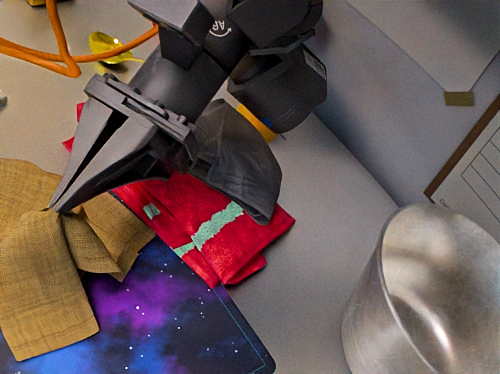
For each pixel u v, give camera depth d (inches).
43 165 21.55
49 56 18.82
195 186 19.88
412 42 19.91
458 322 19.34
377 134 23.78
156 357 18.33
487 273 17.85
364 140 24.58
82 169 16.32
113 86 15.93
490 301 17.94
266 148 21.75
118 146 15.73
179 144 17.32
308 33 16.44
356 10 21.56
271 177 20.52
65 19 26.36
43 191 19.52
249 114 22.26
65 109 23.17
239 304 19.82
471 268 18.30
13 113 22.69
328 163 24.04
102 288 19.25
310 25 14.52
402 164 23.25
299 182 23.13
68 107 23.25
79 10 26.91
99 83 16.02
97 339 18.35
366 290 16.71
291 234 21.68
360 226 22.53
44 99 23.31
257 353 18.89
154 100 16.43
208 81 16.54
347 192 23.36
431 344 19.91
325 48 24.06
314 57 17.13
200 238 19.32
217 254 19.20
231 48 16.34
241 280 20.30
